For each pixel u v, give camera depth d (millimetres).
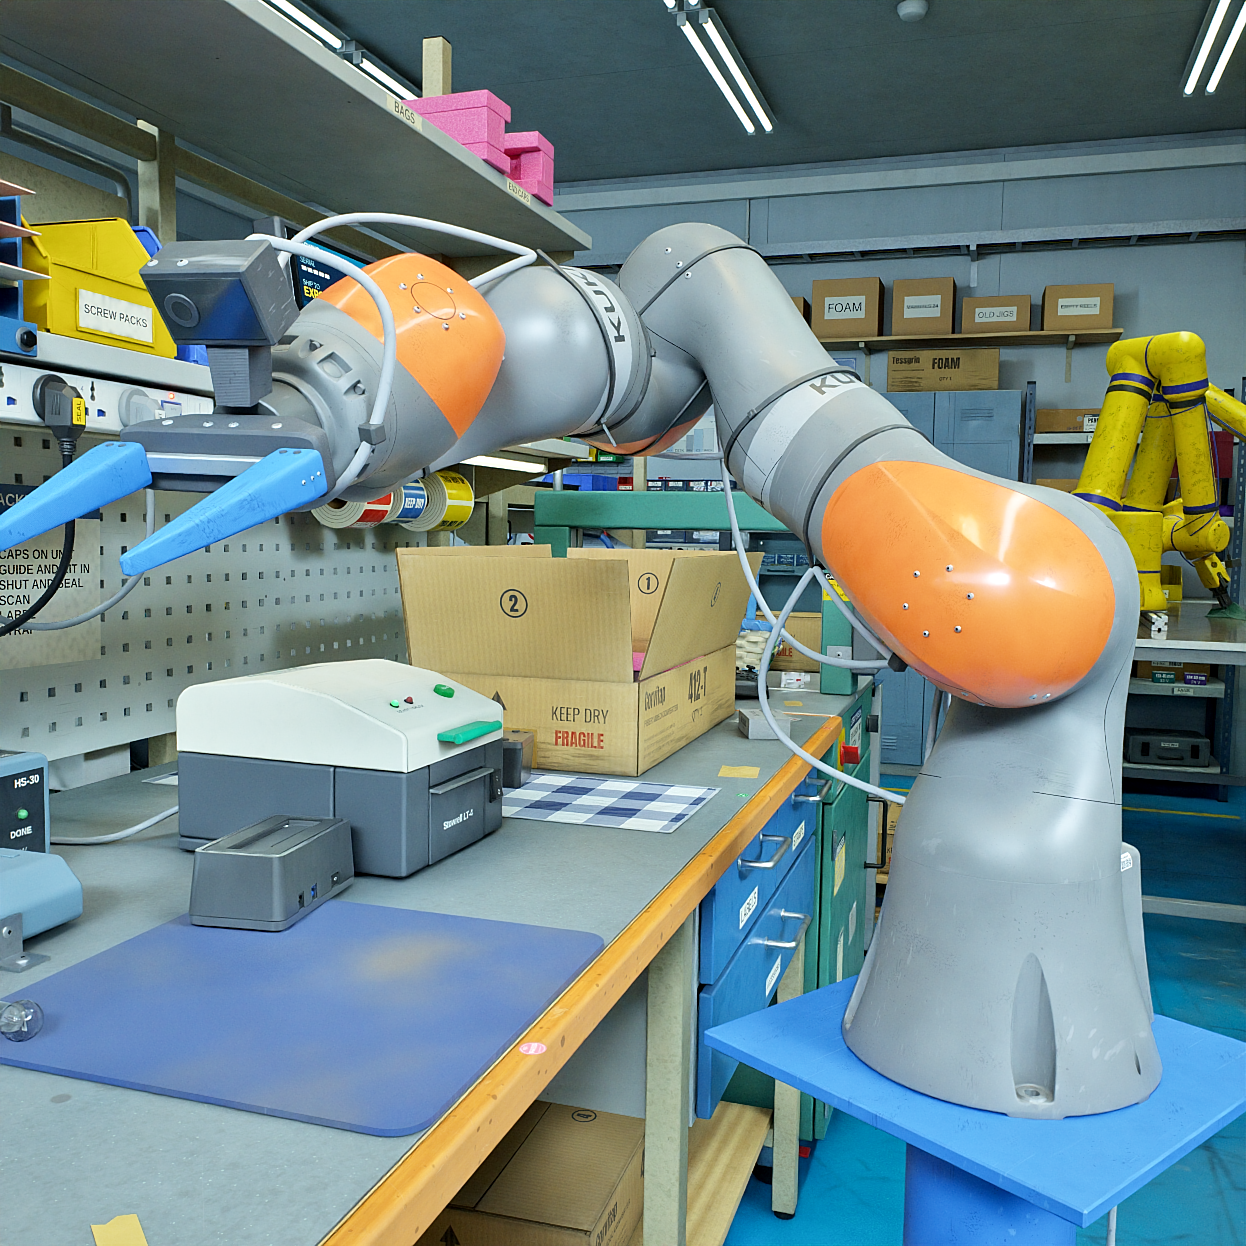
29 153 5197
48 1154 565
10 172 1276
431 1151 573
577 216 6382
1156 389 4168
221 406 669
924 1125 818
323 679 1067
